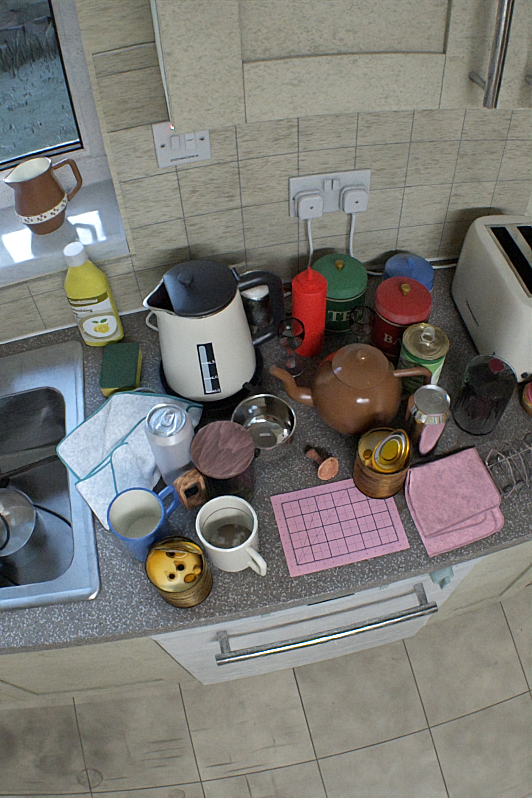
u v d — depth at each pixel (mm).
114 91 748
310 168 950
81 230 1010
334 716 1522
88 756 1450
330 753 1460
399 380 918
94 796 1379
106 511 888
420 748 1452
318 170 957
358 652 1626
